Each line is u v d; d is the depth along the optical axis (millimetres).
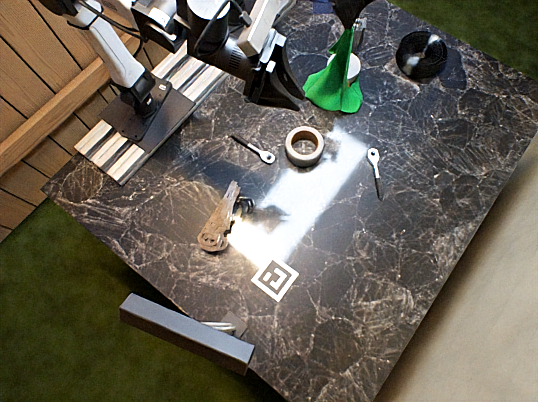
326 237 923
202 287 888
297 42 1117
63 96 1435
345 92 1018
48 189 976
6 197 1546
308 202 953
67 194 971
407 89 1057
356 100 1023
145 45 1615
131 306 431
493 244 1173
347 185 966
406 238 918
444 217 934
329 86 994
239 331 843
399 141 1005
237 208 941
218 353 412
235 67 560
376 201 951
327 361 831
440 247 910
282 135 1016
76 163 999
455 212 938
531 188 1205
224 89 1067
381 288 881
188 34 535
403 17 1141
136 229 937
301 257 907
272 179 975
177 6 500
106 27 724
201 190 968
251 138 1015
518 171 1441
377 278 888
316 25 1137
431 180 967
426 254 905
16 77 1271
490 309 914
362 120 1027
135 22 564
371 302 871
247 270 899
